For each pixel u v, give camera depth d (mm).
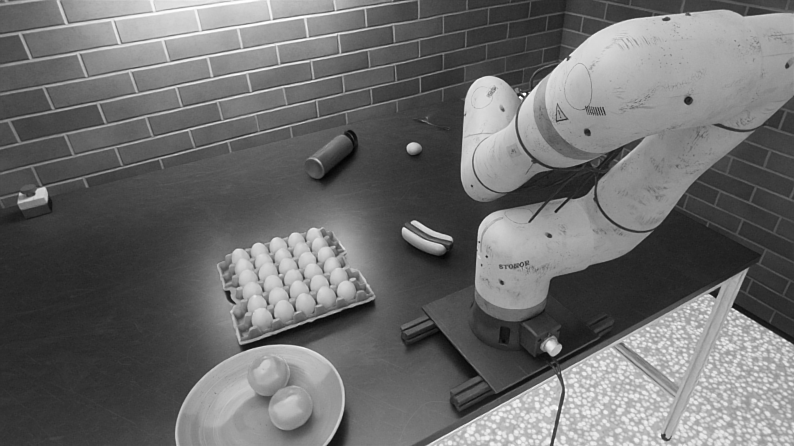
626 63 487
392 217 1403
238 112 1797
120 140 1638
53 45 1429
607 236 866
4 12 1340
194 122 1734
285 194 1527
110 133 1613
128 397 929
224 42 1664
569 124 572
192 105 1704
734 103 530
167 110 1670
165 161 1744
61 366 995
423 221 1382
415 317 1079
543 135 628
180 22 1570
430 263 1230
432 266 1220
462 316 1026
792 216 1811
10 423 890
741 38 509
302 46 1807
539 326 902
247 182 1597
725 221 2034
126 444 850
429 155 1713
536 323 908
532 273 858
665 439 1637
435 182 1559
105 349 1029
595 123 539
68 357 1014
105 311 1124
